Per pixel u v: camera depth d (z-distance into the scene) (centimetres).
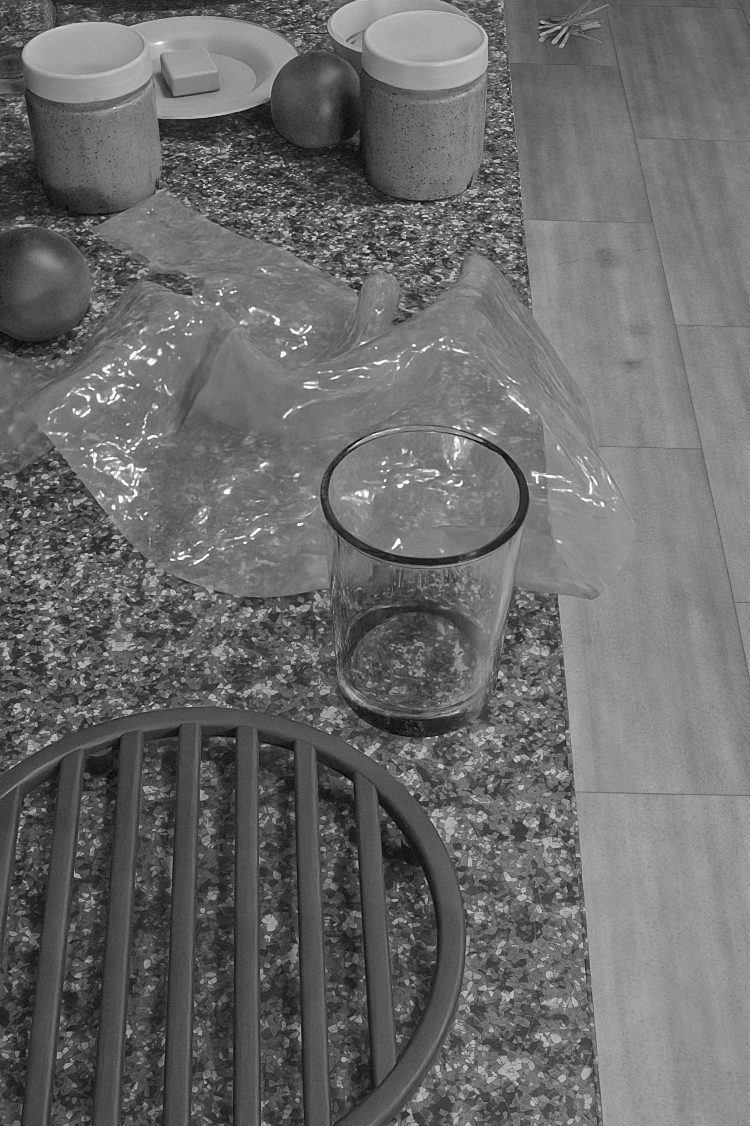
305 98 80.5
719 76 289.4
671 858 156.1
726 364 219.8
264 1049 44.0
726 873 154.8
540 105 279.5
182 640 56.1
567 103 280.2
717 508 196.4
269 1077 43.4
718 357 221.1
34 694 54.1
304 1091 41.3
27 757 49.8
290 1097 42.9
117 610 57.3
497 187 80.8
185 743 50.3
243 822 48.0
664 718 170.1
